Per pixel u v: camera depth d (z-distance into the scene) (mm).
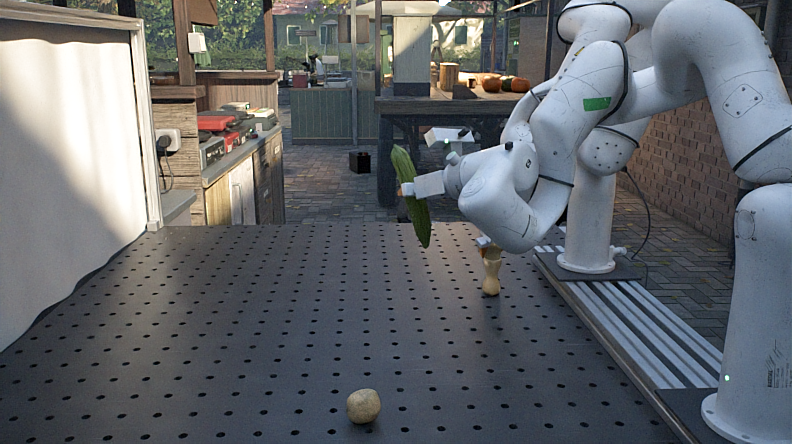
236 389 945
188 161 2393
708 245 4539
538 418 871
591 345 1088
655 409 888
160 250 1606
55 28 1292
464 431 841
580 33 1151
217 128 2918
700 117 4847
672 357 962
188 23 2285
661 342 1027
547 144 887
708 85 806
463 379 974
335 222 5123
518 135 1206
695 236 4748
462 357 1045
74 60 1362
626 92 866
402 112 4829
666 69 862
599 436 830
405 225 1840
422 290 1338
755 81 753
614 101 888
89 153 1427
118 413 882
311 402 910
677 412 805
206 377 980
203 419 867
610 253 1347
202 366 1014
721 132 779
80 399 917
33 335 1124
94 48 1472
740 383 740
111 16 1463
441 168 1023
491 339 1110
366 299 1296
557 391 940
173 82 4096
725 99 771
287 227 1818
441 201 5868
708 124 4735
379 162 5367
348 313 1220
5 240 1078
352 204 5732
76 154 1380
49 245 1242
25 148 1166
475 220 863
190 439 823
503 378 977
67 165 1343
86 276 1492
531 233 880
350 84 9276
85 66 1420
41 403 906
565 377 981
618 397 924
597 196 1279
